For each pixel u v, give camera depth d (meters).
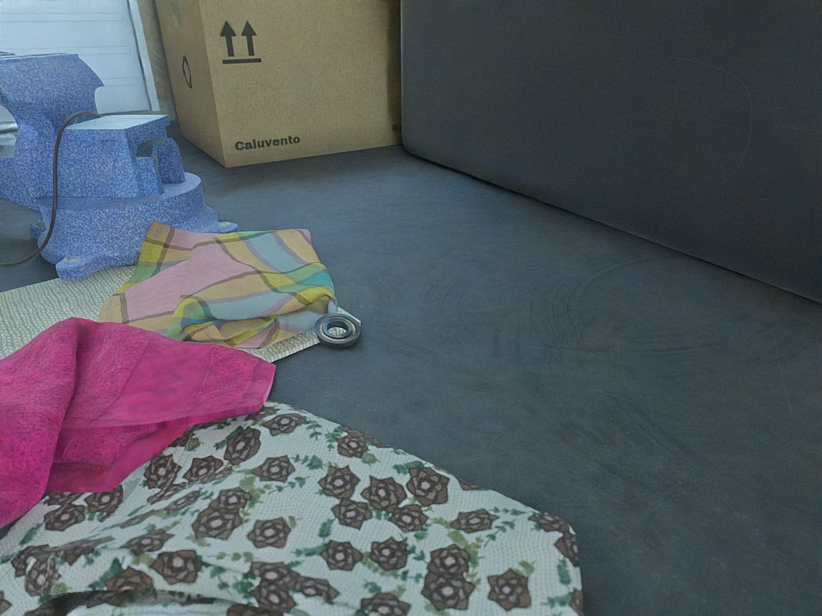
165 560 0.212
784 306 0.461
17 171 0.524
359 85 0.923
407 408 0.343
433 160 0.866
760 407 0.344
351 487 0.259
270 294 0.432
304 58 0.856
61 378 0.317
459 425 0.329
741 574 0.242
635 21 0.515
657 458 0.305
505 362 0.388
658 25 0.498
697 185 0.506
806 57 0.410
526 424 0.330
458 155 0.795
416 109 0.855
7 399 0.296
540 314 0.449
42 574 0.220
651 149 0.536
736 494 0.282
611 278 0.509
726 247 0.498
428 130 0.842
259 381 0.342
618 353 0.398
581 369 0.380
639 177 0.555
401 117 0.905
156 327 0.415
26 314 0.439
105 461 0.282
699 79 0.480
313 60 0.865
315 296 0.422
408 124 0.885
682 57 0.487
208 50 0.779
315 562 0.221
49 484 0.279
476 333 0.422
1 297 0.465
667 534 0.261
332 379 0.370
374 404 0.346
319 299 0.447
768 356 0.395
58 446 0.282
